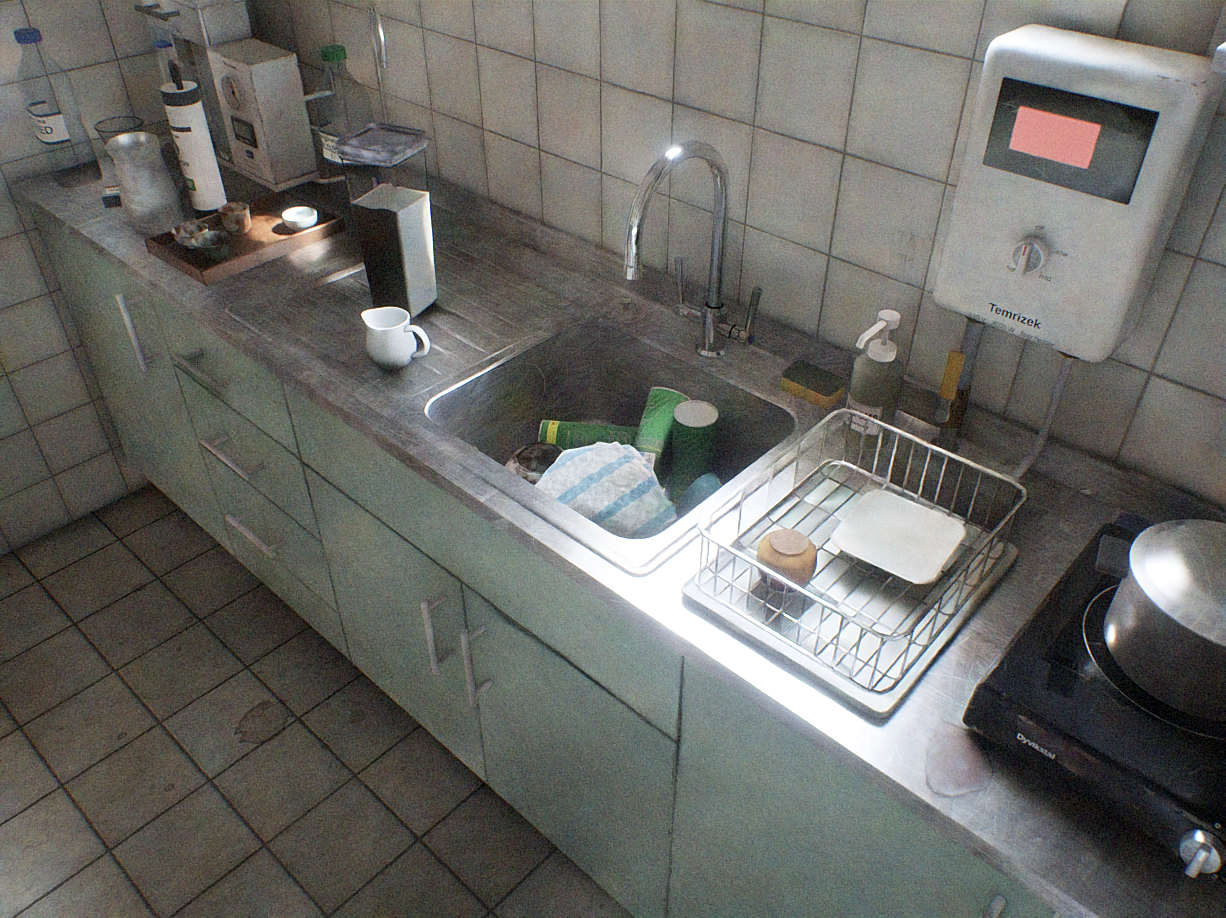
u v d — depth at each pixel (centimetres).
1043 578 116.1
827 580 115.1
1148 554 94.5
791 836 116.1
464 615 152.2
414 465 135.1
